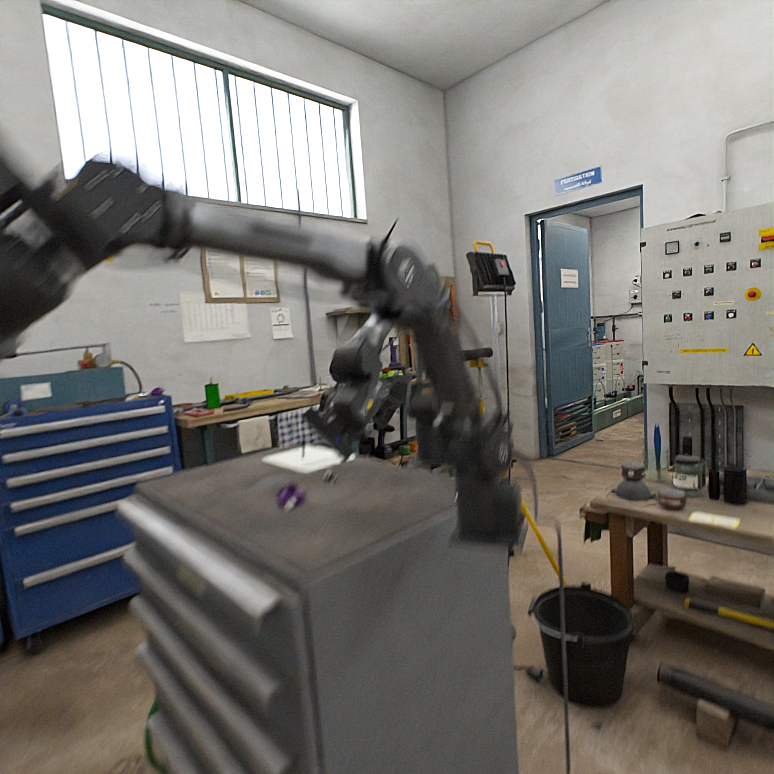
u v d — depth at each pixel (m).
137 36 2.715
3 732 1.546
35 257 0.317
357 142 3.719
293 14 3.163
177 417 2.263
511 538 0.653
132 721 1.551
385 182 3.882
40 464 1.875
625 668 1.494
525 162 3.854
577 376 4.456
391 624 0.703
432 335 0.585
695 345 2.932
